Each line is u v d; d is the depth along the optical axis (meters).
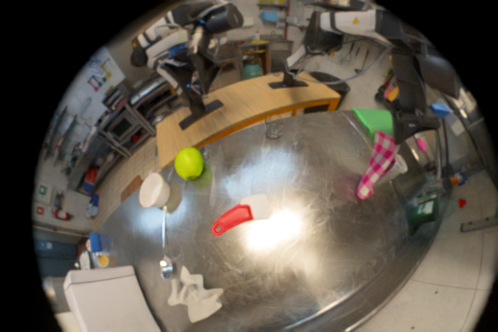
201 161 0.305
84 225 0.878
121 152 1.154
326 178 0.338
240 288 0.286
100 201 1.228
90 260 0.266
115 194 1.243
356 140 0.369
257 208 0.313
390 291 0.188
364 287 0.271
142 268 0.286
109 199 1.230
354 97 0.928
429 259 0.165
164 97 1.109
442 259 0.119
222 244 0.306
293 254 0.302
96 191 1.277
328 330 0.196
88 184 0.911
